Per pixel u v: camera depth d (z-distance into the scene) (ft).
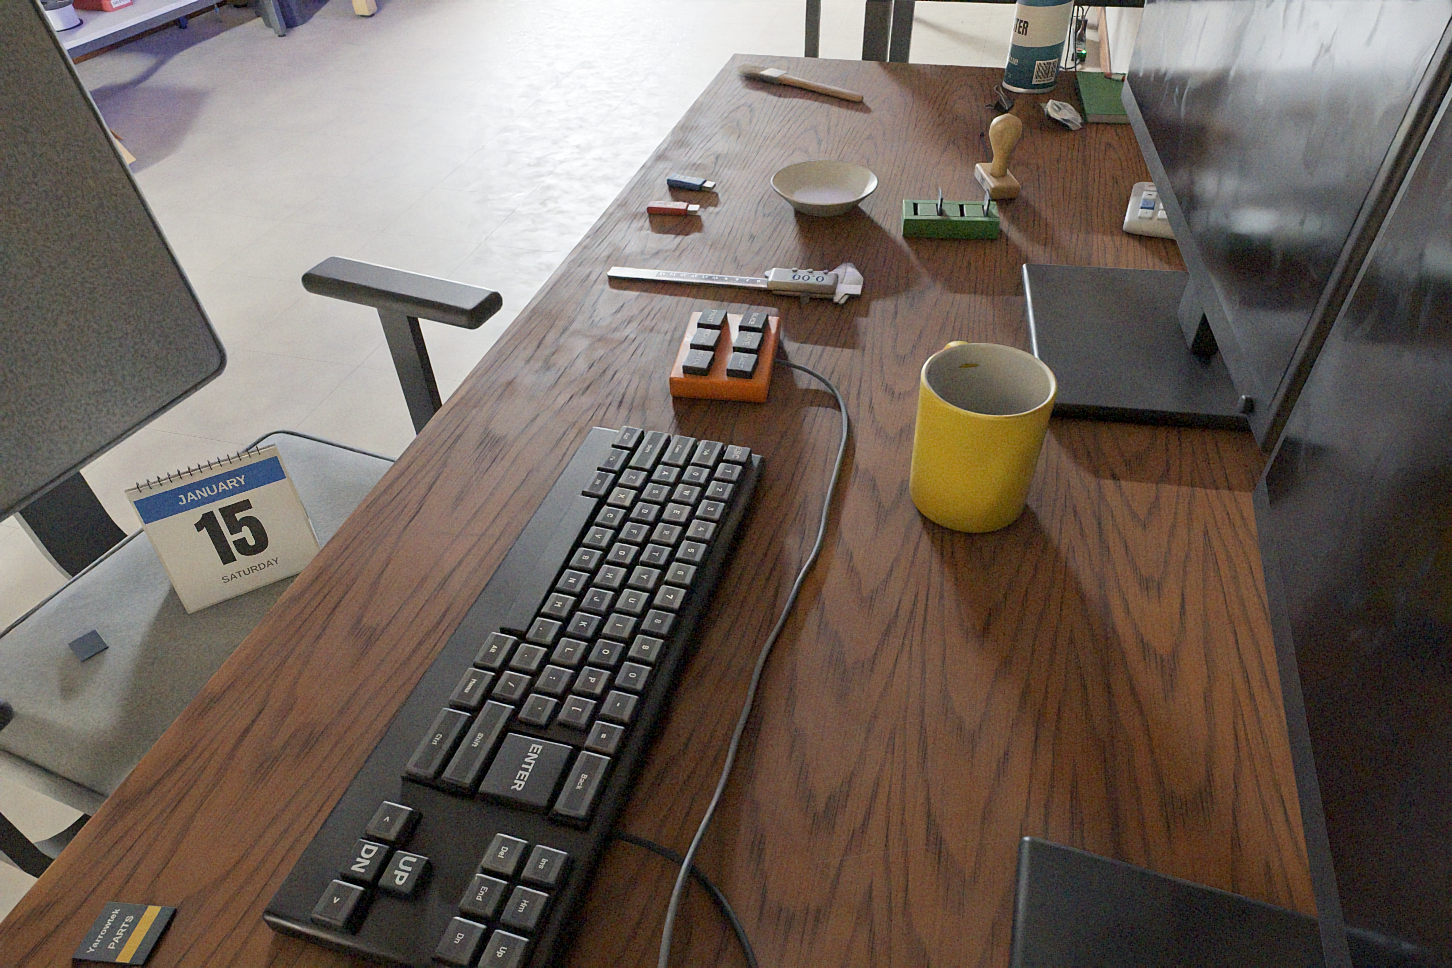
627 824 1.471
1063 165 3.357
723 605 1.811
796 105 3.889
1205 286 1.949
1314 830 1.054
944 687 1.655
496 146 10.034
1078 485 2.054
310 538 3.125
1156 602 1.795
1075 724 1.593
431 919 1.316
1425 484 0.951
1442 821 0.812
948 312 2.619
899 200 3.177
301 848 1.457
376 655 1.739
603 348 2.519
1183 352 2.368
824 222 3.065
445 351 6.998
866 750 1.562
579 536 1.859
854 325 2.579
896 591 1.829
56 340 2.989
